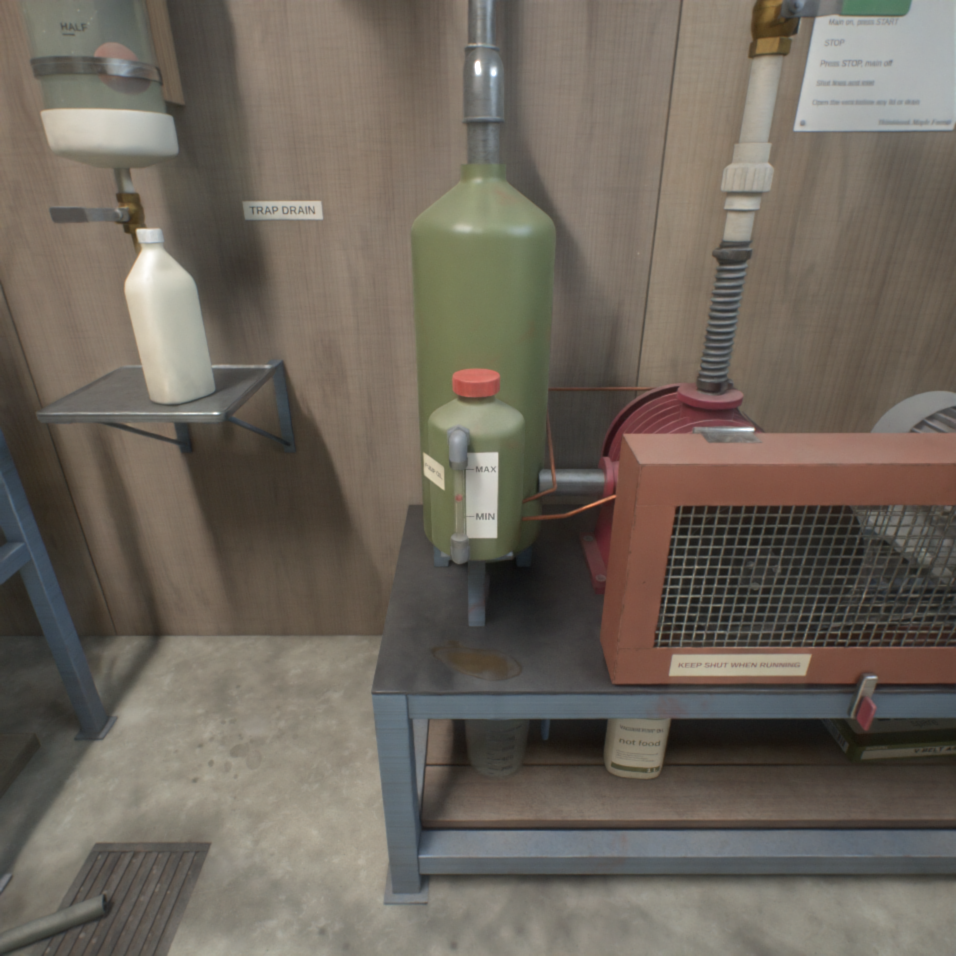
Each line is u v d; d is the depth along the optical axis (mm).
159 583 1459
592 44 991
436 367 853
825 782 1018
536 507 979
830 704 789
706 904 960
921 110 1028
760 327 1190
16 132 1047
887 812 970
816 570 764
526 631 881
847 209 1098
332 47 993
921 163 1065
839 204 1094
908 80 1010
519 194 807
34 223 1110
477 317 799
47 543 1411
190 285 904
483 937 919
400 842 912
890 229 1112
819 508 716
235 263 1140
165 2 961
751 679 771
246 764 1193
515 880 994
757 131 743
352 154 1061
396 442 1298
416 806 909
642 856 929
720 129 1043
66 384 1243
